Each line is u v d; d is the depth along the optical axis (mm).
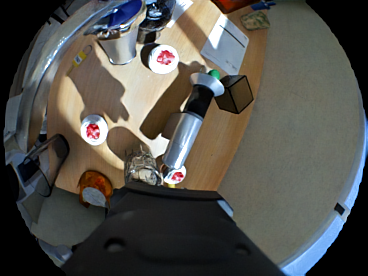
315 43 111
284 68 291
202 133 362
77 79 172
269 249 195
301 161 228
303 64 208
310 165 196
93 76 191
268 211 277
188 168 388
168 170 310
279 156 303
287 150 281
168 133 262
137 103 260
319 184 150
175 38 231
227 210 97
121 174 302
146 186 107
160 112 291
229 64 314
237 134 429
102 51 176
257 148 386
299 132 249
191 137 239
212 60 289
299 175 224
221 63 303
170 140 244
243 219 348
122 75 222
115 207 58
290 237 157
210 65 295
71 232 390
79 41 129
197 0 186
